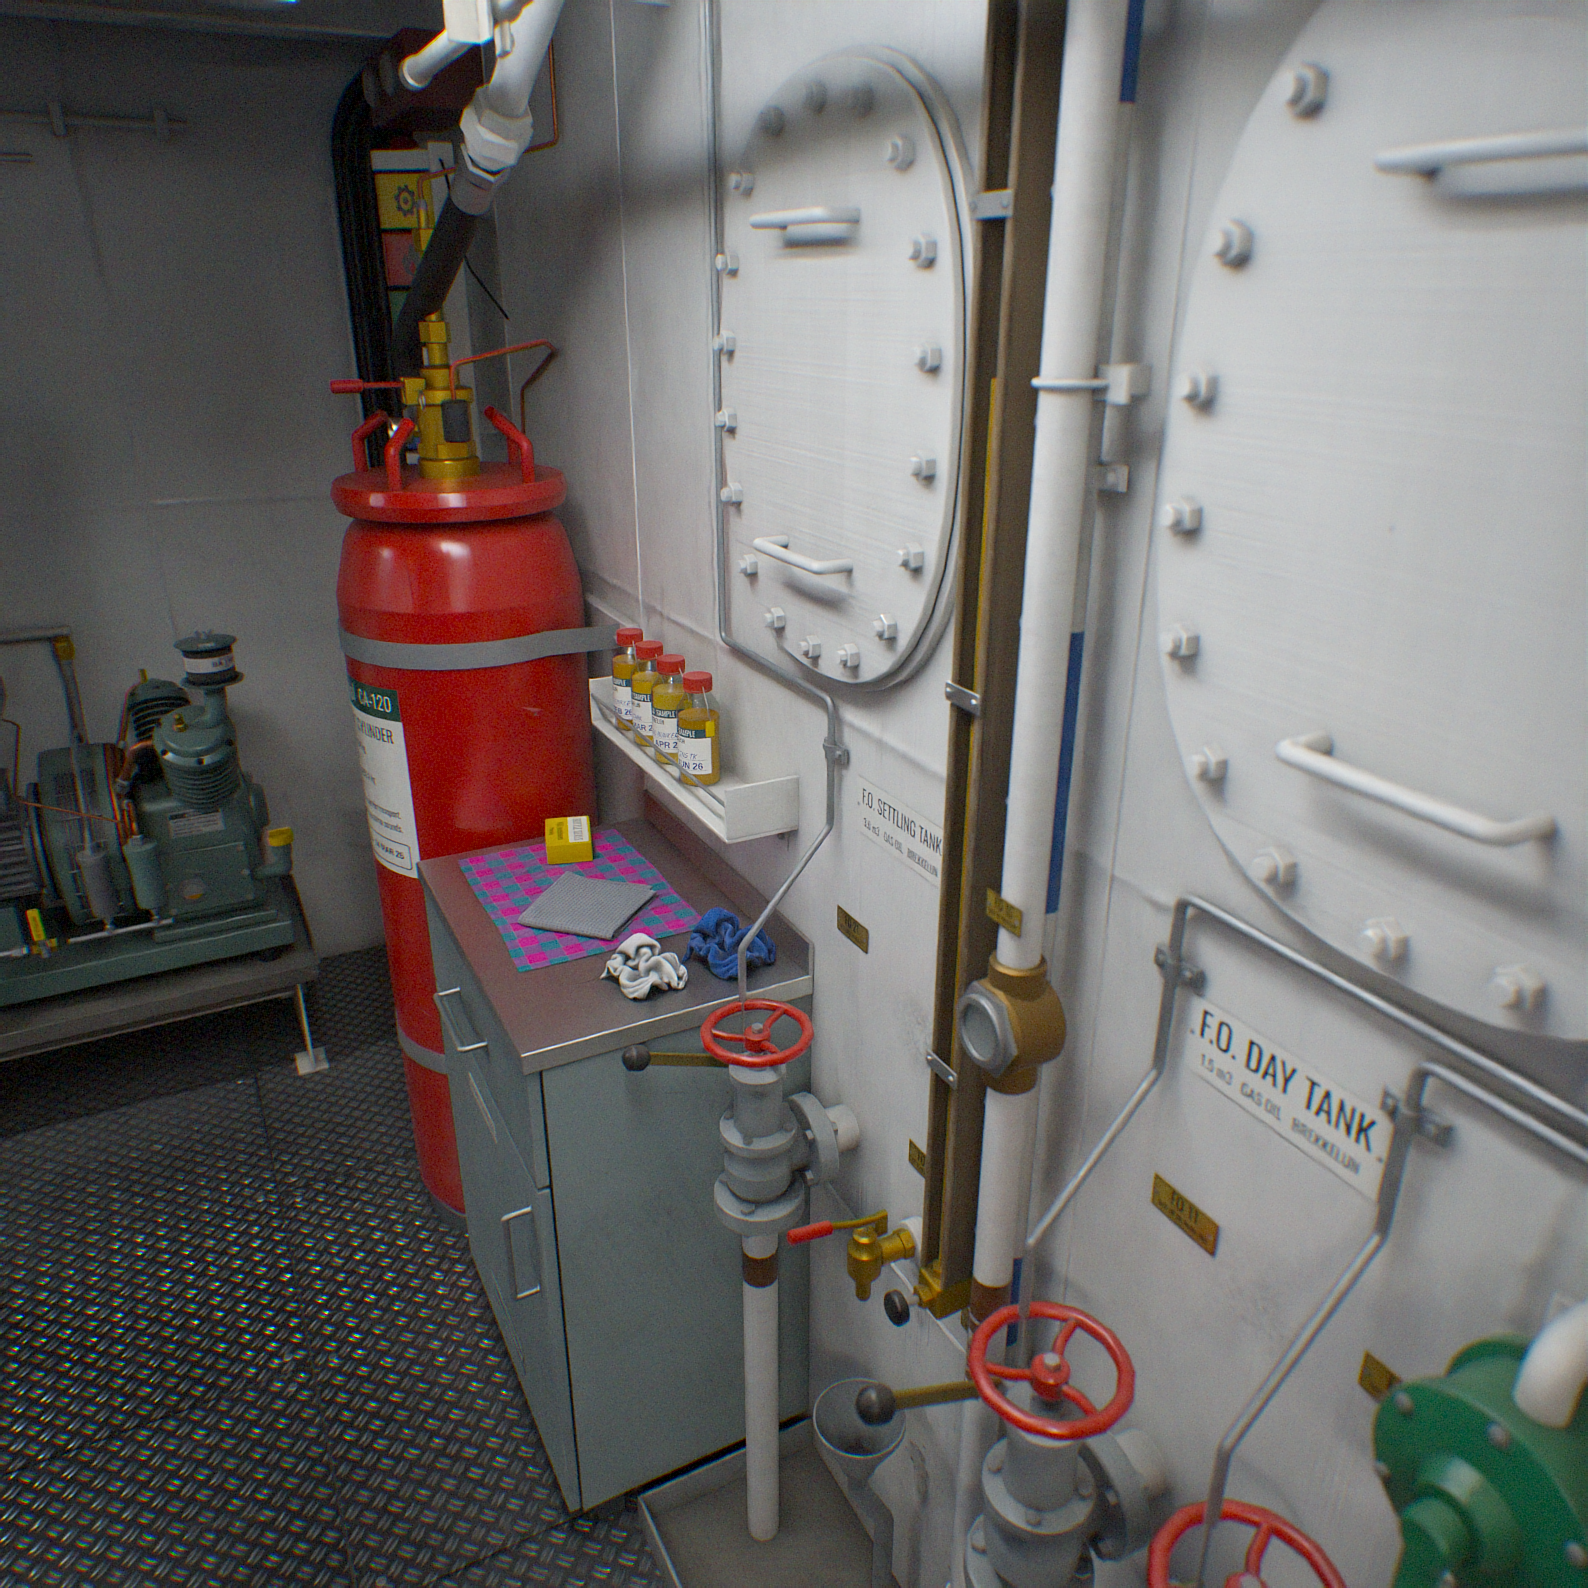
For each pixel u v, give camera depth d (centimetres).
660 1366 177.3
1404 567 72.5
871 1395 102.6
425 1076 227.9
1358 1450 92.3
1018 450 100.4
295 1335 218.4
